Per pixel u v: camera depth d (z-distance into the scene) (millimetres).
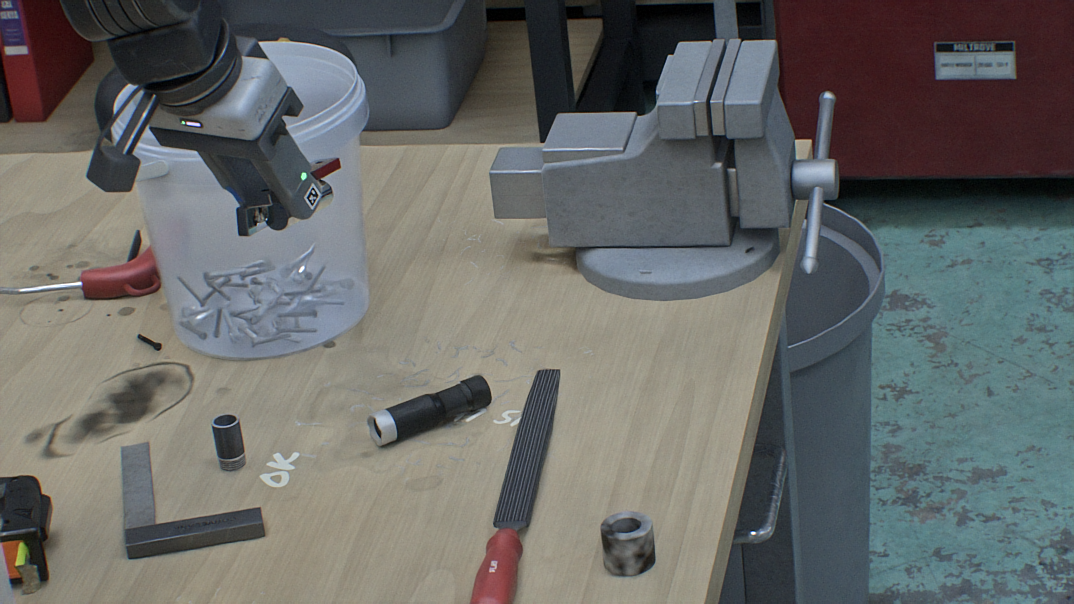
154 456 2084
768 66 2205
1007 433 3709
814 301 3071
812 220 2195
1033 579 3395
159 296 2322
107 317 2298
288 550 1947
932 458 3673
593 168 2225
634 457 2011
